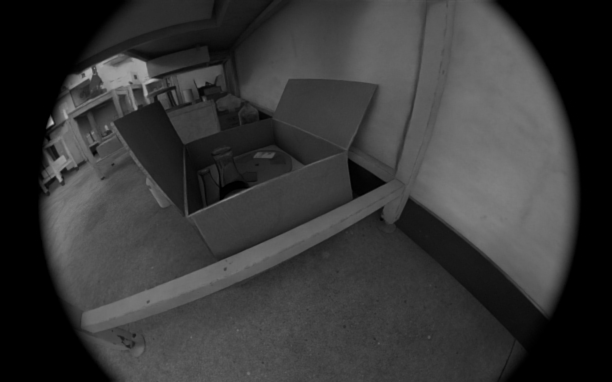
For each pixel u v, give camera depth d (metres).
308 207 0.301
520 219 0.174
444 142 0.280
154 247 0.408
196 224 0.206
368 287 0.343
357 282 0.354
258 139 0.560
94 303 0.219
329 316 0.299
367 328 0.274
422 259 0.382
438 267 0.358
